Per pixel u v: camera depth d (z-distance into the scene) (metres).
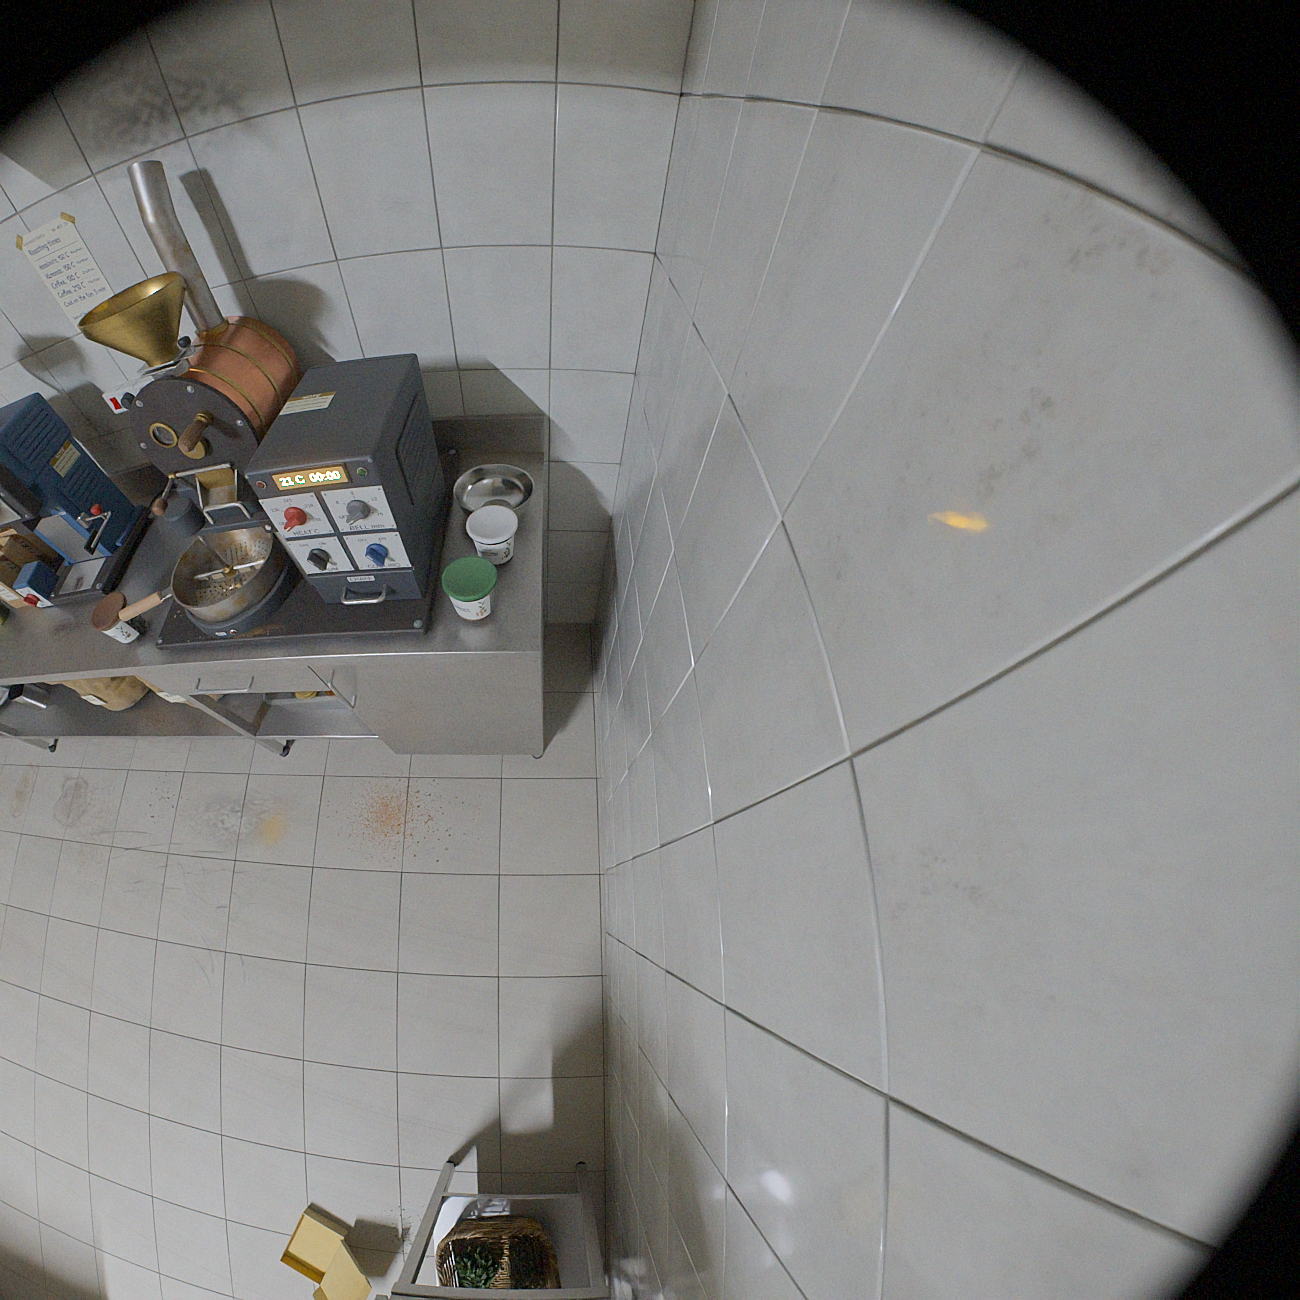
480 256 0.581
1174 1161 0.050
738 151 0.256
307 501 0.551
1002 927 0.134
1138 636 0.085
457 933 1.344
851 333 0.196
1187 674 0.071
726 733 0.449
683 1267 0.412
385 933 1.330
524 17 0.251
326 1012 1.225
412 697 1.019
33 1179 0.826
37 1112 0.933
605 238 0.557
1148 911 0.079
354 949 1.304
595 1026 1.260
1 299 0.395
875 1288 0.138
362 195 0.458
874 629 0.221
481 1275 0.766
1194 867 0.068
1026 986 0.118
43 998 1.101
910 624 0.193
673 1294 0.427
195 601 0.737
